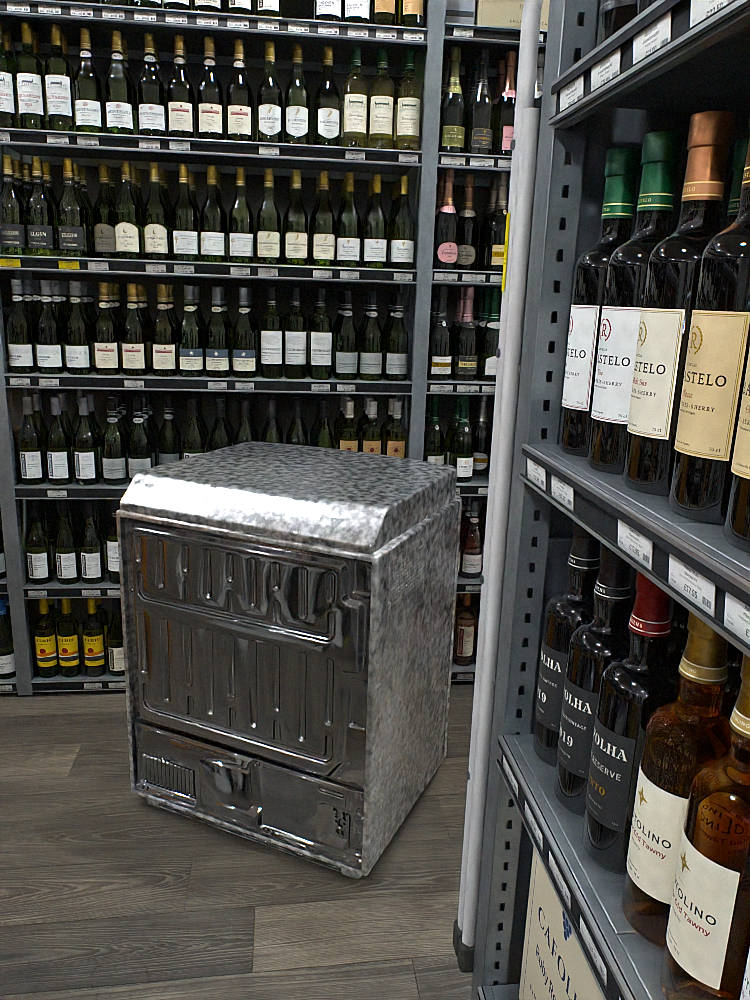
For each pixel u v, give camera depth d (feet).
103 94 8.912
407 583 6.316
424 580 6.695
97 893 6.284
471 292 8.787
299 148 8.038
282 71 9.062
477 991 3.716
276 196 9.401
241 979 5.543
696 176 2.075
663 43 1.911
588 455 2.581
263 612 6.250
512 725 3.292
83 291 8.561
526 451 2.920
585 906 2.372
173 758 7.022
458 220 8.864
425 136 8.165
